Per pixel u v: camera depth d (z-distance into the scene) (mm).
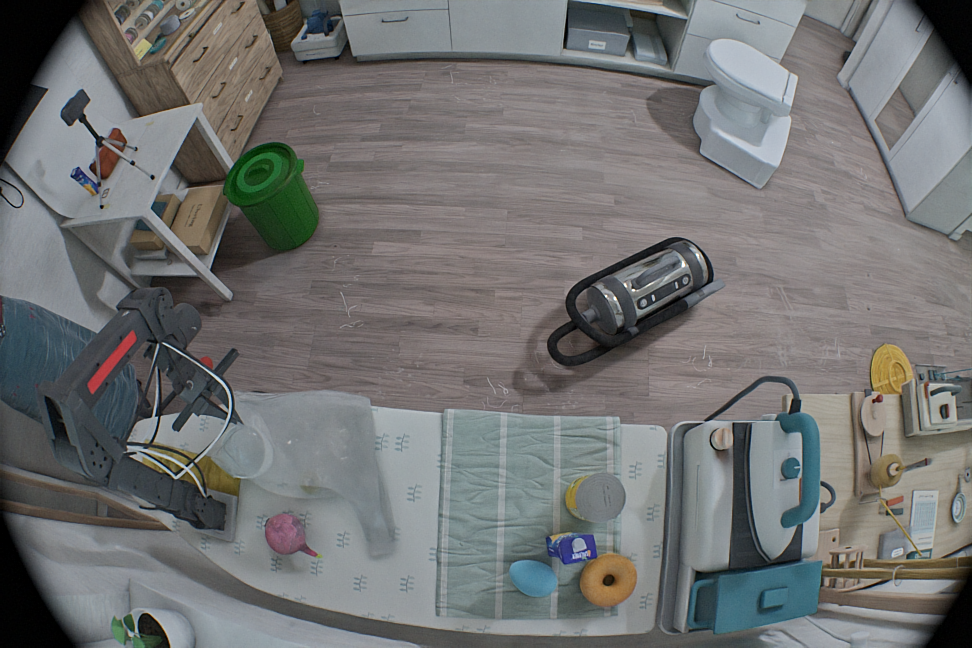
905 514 851
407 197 2050
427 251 1951
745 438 703
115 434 1228
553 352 1619
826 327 1840
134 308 523
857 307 1879
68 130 1118
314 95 2328
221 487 754
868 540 839
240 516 737
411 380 1760
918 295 1914
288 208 1725
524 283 1900
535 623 685
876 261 1980
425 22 2105
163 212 1667
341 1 1936
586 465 781
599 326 1837
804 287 1911
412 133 2192
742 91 1769
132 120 1389
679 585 702
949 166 1584
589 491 669
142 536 955
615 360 1789
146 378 1742
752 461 666
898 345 1808
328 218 2016
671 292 1637
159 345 564
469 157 2131
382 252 1951
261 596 796
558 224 1999
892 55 1855
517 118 2227
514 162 2120
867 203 2123
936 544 803
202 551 706
